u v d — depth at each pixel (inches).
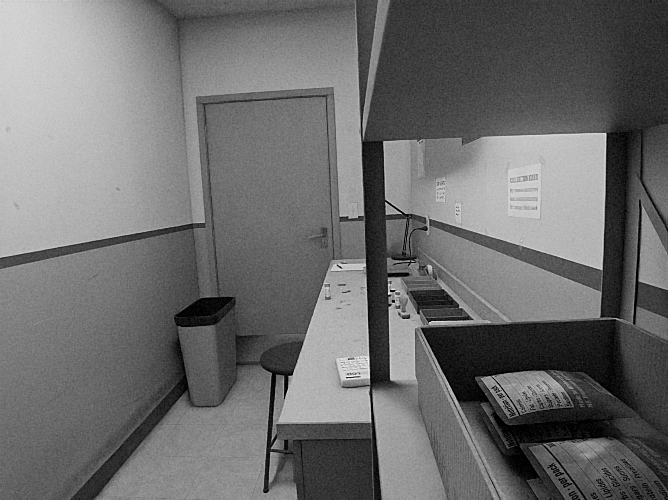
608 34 8.06
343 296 67.78
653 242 21.86
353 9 110.43
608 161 23.73
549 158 33.78
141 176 91.20
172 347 103.32
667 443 13.76
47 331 60.38
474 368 22.22
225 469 75.63
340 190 117.19
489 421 18.88
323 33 111.66
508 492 15.22
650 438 13.93
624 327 20.73
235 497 68.00
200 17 112.06
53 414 60.39
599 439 13.78
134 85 88.82
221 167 117.95
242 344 124.74
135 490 70.02
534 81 11.74
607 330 21.60
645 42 8.50
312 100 114.30
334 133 114.61
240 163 117.55
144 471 75.36
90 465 68.15
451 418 13.62
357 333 49.13
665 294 21.05
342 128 114.87
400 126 19.08
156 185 98.33
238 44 113.07
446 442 14.51
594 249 27.77
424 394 19.29
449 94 13.11
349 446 30.48
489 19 7.32
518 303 41.85
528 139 37.71
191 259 118.34
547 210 34.63
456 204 65.87
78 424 65.98
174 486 71.05
